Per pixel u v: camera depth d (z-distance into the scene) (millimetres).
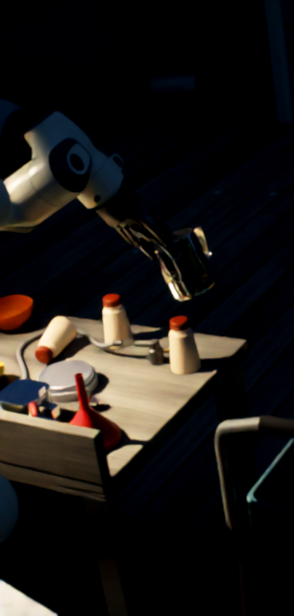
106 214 1870
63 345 2264
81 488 1824
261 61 7080
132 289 4559
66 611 2297
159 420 1964
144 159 6302
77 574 2414
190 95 7134
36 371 2220
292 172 5679
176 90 7135
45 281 4786
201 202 5449
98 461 1771
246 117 6753
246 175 5745
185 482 3171
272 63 6379
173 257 1899
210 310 4253
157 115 7100
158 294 4469
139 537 2458
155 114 7105
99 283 4670
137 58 7393
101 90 7140
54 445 1811
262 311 4169
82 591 2354
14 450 1874
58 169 1728
